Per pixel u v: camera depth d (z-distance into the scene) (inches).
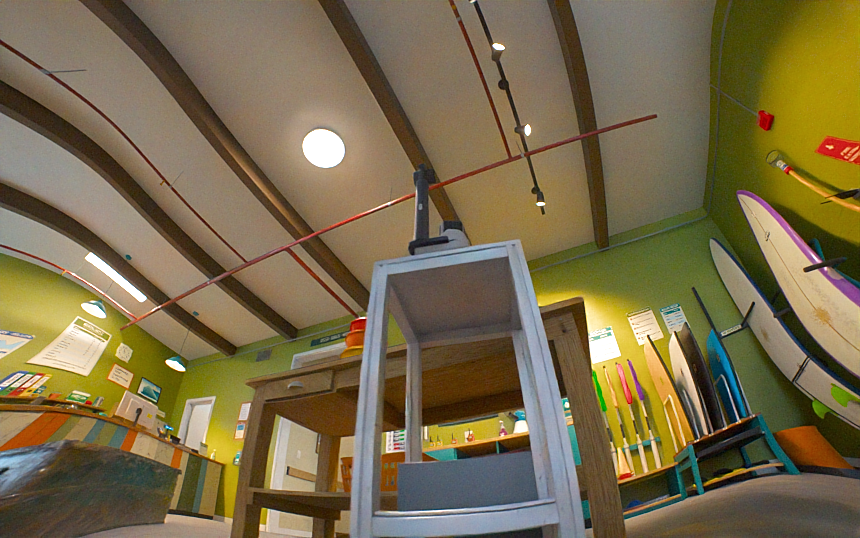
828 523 19.85
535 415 35.81
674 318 124.53
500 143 125.50
